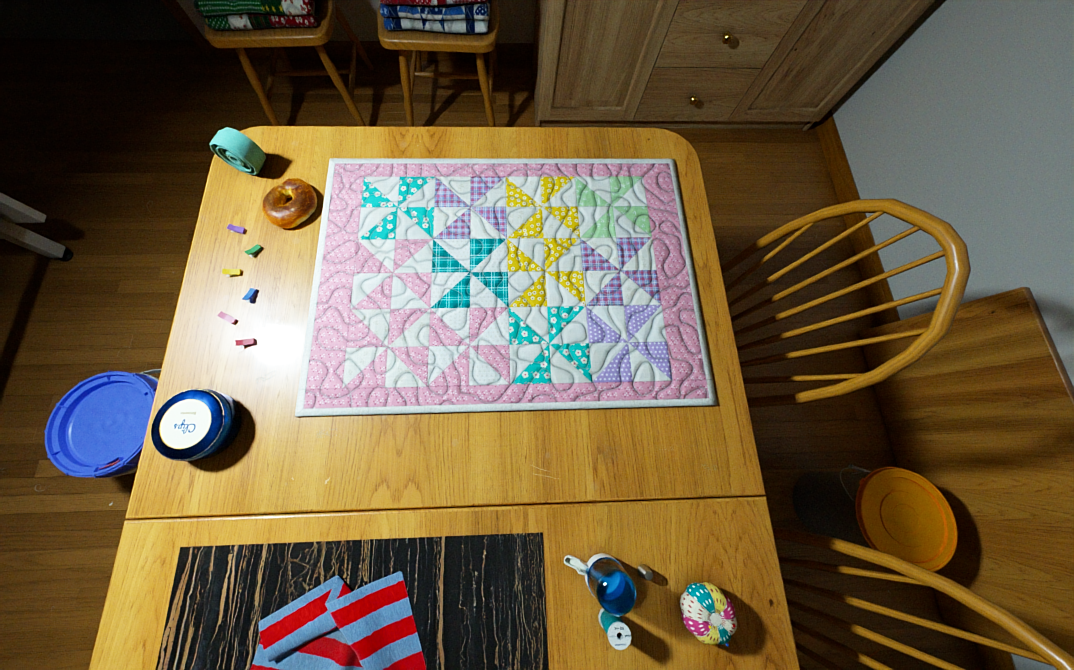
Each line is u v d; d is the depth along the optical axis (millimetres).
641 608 555
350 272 685
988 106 1172
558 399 633
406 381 632
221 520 568
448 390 631
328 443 605
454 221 722
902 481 1077
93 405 1105
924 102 1349
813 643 1205
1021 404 1078
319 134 773
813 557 1275
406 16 1224
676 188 761
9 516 1228
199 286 672
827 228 1647
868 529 1028
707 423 634
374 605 541
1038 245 1068
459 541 571
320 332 651
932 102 1324
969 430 1182
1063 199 1019
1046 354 1036
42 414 1320
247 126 1693
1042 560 1032
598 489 599
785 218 1654
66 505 1243
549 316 674
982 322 1161
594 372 648
